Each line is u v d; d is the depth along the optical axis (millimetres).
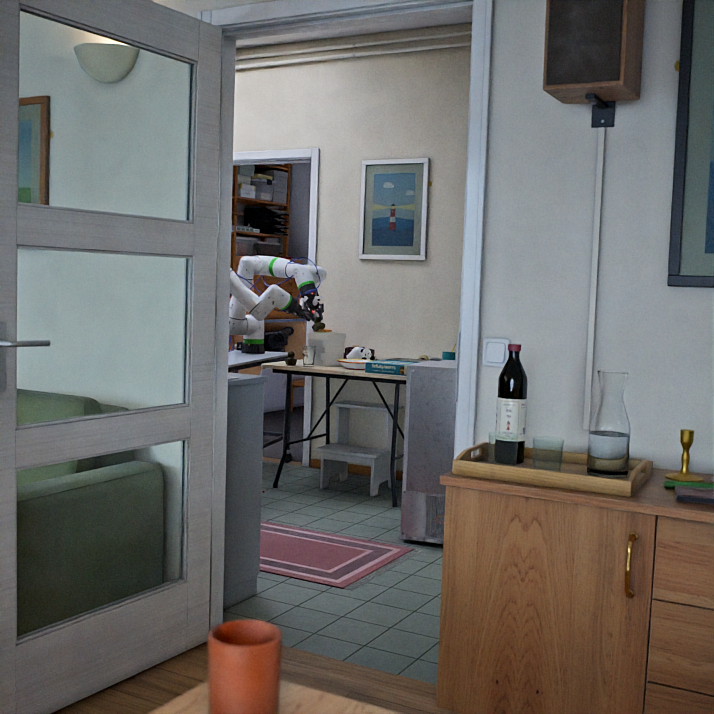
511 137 2532
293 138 6087
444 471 4323
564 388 2499
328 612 3445
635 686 2009
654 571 1977
